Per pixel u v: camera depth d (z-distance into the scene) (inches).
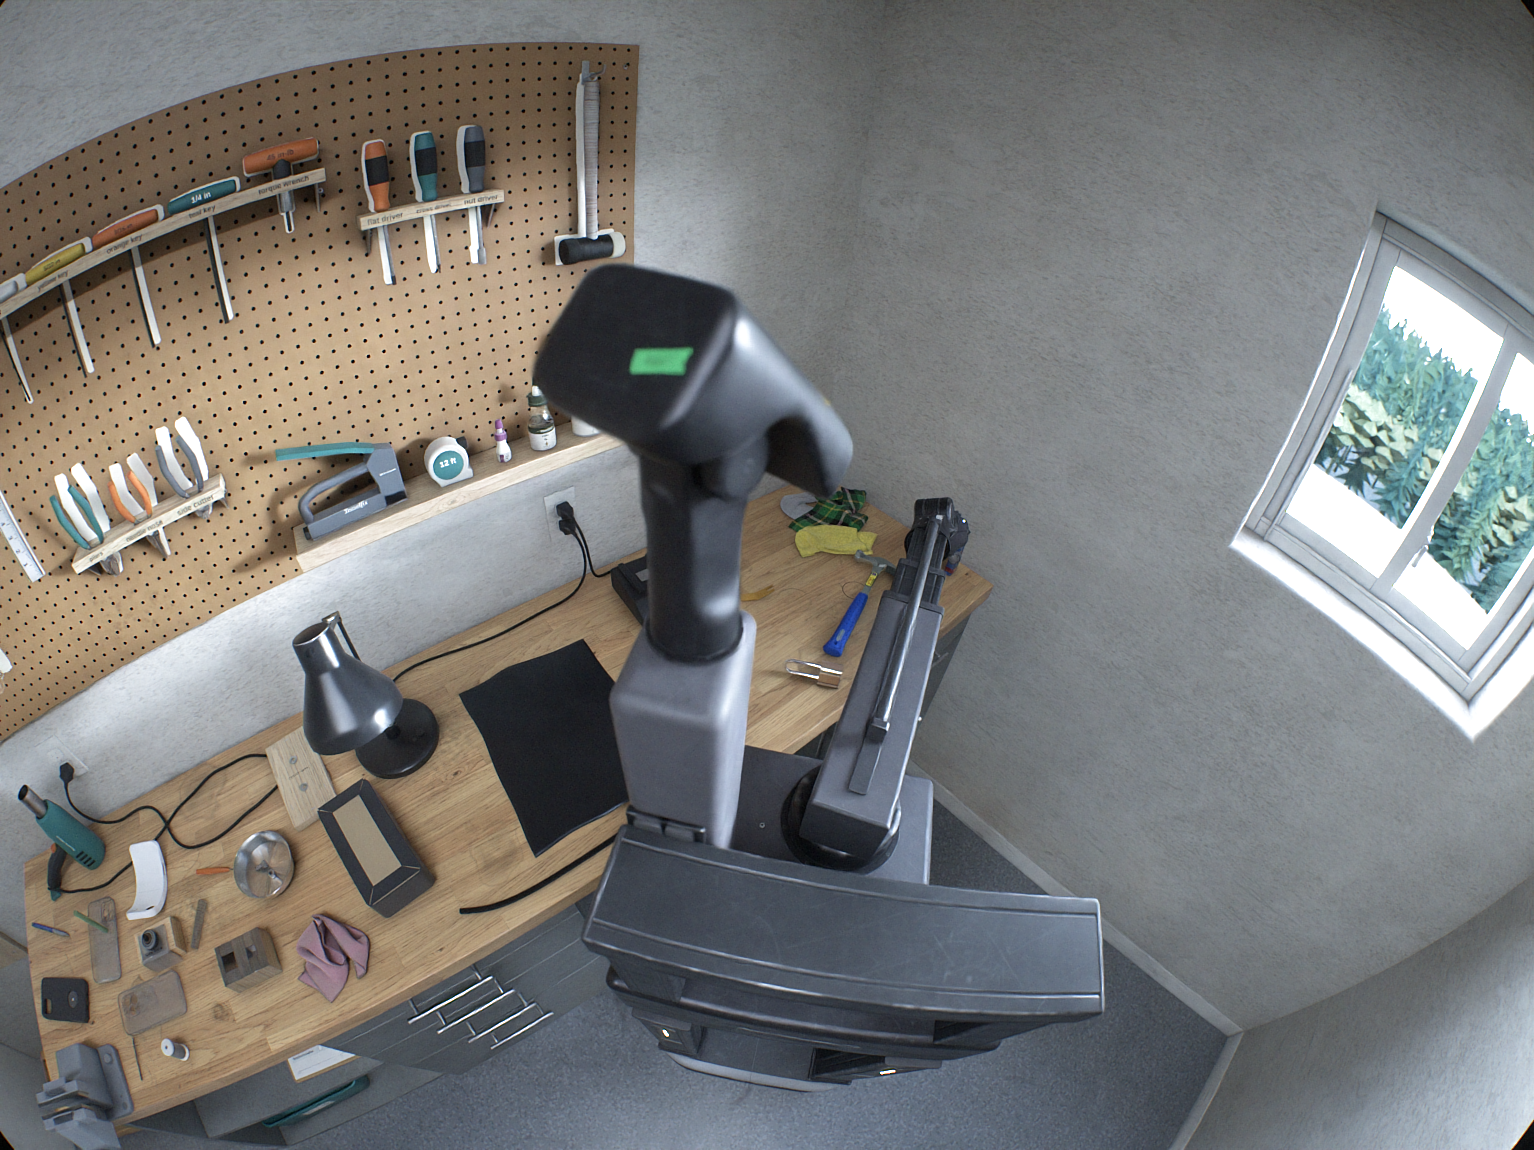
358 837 29.01
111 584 21.67
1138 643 45.40
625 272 9.67
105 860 22.40
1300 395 28.11
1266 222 25.01
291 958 23.36
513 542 44.93
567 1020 49.92
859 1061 29.02
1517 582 19.85
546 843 32.75
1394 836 27.96
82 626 20.63
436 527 39.24
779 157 40.53
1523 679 17.64
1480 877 19.98
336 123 19.78
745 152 38.42
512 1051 46.06
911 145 42.02
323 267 24.00
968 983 14.68
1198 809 44.70
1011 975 14.80
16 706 17.11
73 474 17.52
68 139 9.23
